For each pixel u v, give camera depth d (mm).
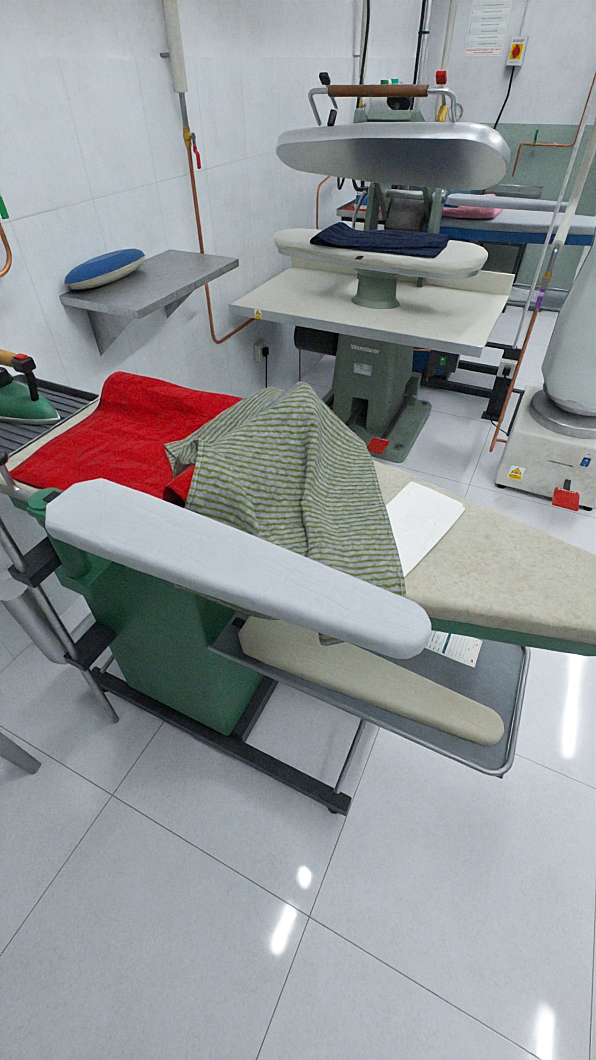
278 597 572
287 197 2364
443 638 1077
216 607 1035
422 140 1639
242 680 1330
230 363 2352
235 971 1097
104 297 1402
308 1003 1058
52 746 1467
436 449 2562
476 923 1152
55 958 1117
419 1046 1009
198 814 1328
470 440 2618
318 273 2445
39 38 1174
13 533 1524
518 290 2664
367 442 2485
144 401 1043
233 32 1734
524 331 3659
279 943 1131
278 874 1227
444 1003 1055
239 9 1727
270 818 1318
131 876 1228
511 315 3892
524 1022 1032
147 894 1201
